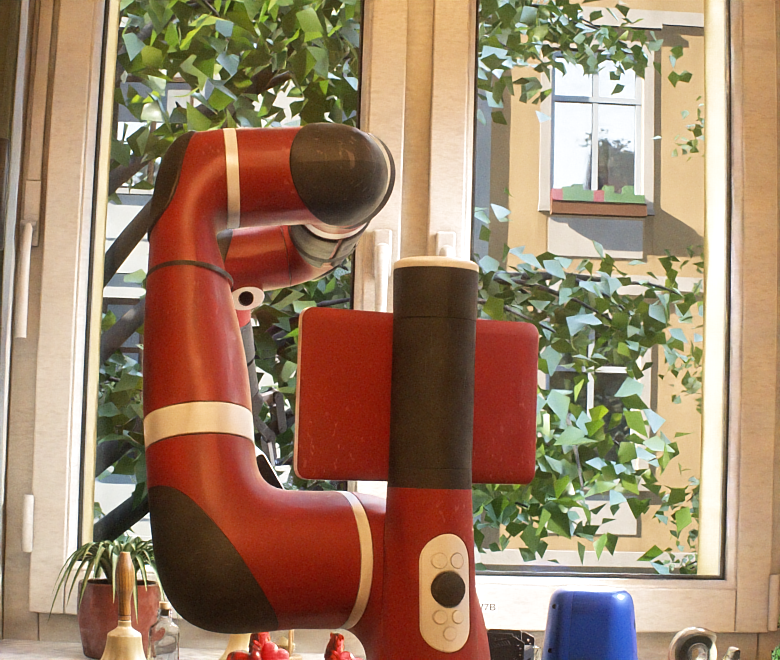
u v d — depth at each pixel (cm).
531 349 158.0
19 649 218.9
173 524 145.3
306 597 146.5
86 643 213.7
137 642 200.3
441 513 146.2
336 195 160.4
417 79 239.2
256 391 208.1
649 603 231.5
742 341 235.5
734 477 234.4
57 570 229.3
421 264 148.3
